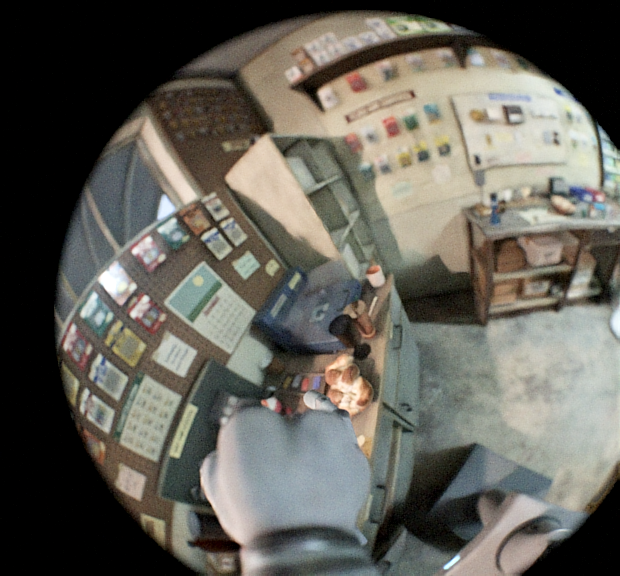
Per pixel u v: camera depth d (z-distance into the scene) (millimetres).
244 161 567
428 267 1640
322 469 73
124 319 282
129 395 252
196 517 210
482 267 1160
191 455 350
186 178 462
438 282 1749
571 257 820
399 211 1277
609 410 394
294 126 857
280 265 975
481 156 798
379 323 701
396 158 974
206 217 572
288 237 879
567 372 779
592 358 684
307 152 769
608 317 699
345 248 1104
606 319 709
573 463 402
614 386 441
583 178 508
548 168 644
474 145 757
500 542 120
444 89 522
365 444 418
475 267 1514
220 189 621
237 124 628
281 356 837
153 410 314
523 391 910
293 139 667
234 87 496
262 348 814
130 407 242
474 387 1115
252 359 752
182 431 357
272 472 59
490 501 368
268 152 542
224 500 52
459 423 1007
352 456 86
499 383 1038
